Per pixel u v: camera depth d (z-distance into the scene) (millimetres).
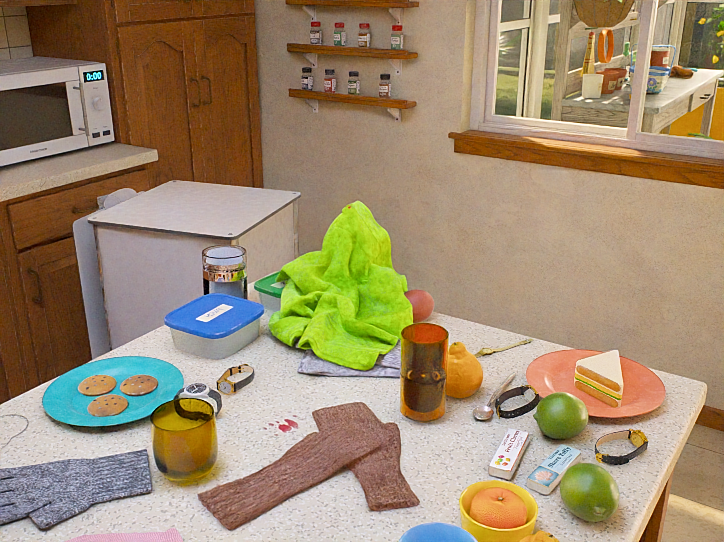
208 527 874
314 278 1341
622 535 859
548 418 1006
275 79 3294
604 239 2700
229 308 1307
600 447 1015
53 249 2434
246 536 860
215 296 1356
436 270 3137
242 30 3129
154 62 2789
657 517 1217
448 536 819
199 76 2984
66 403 1103
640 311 2708
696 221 2507
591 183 2663
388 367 1203
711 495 2345
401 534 862
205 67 3000
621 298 2732
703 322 2597
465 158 2905
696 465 2485
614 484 864
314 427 1062
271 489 924
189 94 2960
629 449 1011
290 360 1242
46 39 2818
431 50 2844
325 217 3377
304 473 952
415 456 998
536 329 2963
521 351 1267
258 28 3259
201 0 2879
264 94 3353
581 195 2696
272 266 2193
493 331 1337
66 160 2524
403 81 2950
